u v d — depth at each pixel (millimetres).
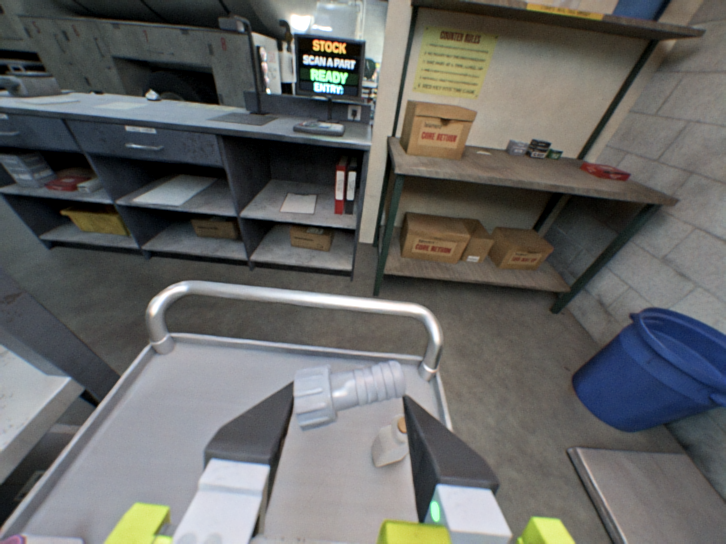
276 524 242
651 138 1346
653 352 938
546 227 2019
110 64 2969
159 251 1757
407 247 1644
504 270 1691
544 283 1618
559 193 1767
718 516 854
